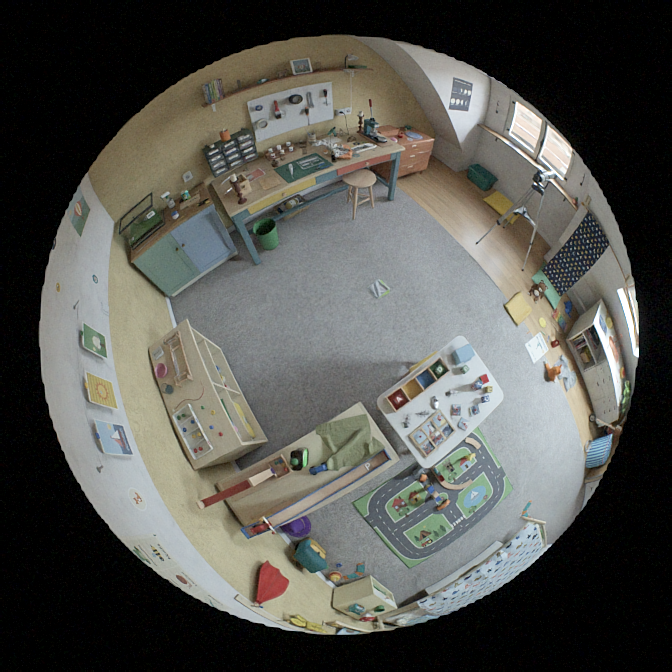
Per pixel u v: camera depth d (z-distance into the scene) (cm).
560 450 164.4
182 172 158.4
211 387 136.0
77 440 41.7
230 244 221.6
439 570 135.9
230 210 169.3
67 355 56.2
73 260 71.5
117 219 142.7
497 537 141.5
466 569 123.1
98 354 80.3
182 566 47.7
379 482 172.8
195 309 225.0
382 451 133.4
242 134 152.7
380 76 150.0
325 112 178.6
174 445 117.8
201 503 93.1
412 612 88.4
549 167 165.7
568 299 220.4
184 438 124.4
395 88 172.1
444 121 206.9
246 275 234.9
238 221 180.6
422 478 168.9
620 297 104.3
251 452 182.1
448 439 137.9
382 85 164.4
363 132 205.8
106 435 61.6
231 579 66.2
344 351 207.9
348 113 188.5
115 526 29.2
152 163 127.4
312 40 70.3
